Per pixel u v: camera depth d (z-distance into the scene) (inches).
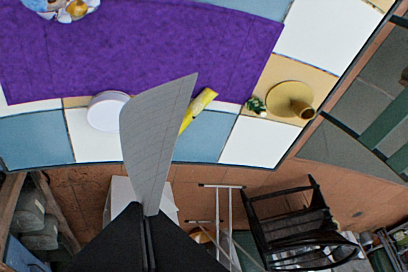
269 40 7.29
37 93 9.42
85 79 9.38
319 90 11.14
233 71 9.97
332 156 49.60
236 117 14.44
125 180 51.73
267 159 19.58
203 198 67.06
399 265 96.14
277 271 74.32
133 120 4.59
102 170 48.99
